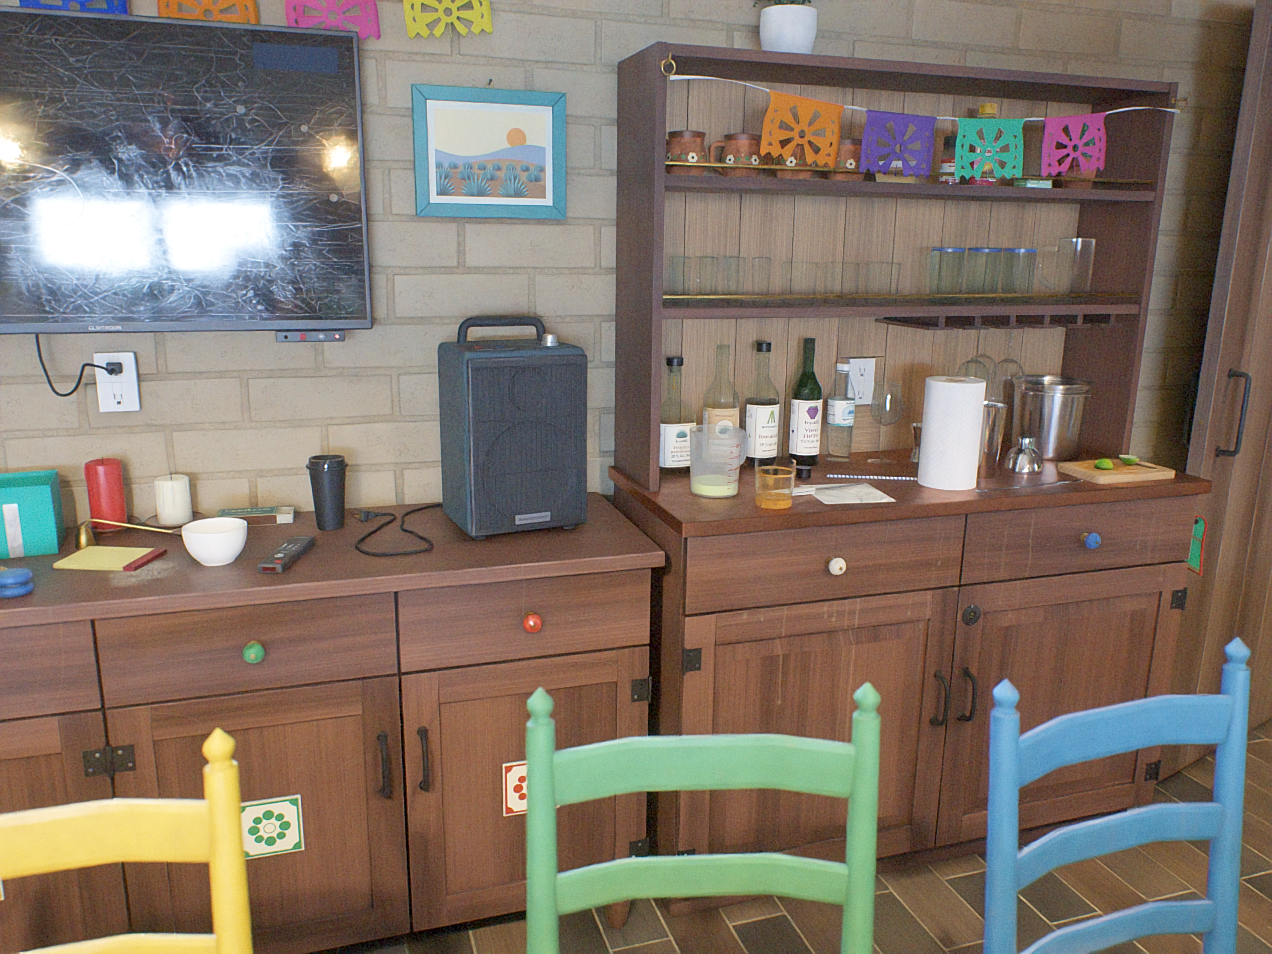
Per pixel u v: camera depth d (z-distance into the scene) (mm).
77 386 1851
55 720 1632
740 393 2371
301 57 1859
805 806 2135
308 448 2105
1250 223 2389
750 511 1952
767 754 1114
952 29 2345
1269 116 2338
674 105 2163
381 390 2125
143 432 2000
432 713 1837
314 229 1936
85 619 1594
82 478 1982
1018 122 2126
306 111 1884
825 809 2154
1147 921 1261
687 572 1913
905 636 2116
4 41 1712
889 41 2305
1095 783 2403
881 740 2158
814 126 1984
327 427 2109
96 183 1803
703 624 1951
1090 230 2521
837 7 2245
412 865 1896
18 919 1696
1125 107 2391
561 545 1918
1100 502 2174
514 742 1913
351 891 1878
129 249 1844
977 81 2157
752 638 1994
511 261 2147
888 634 2103
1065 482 2204
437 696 1832
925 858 2360
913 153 2064
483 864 1953
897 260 2420
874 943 2099
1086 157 2361
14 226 1779
